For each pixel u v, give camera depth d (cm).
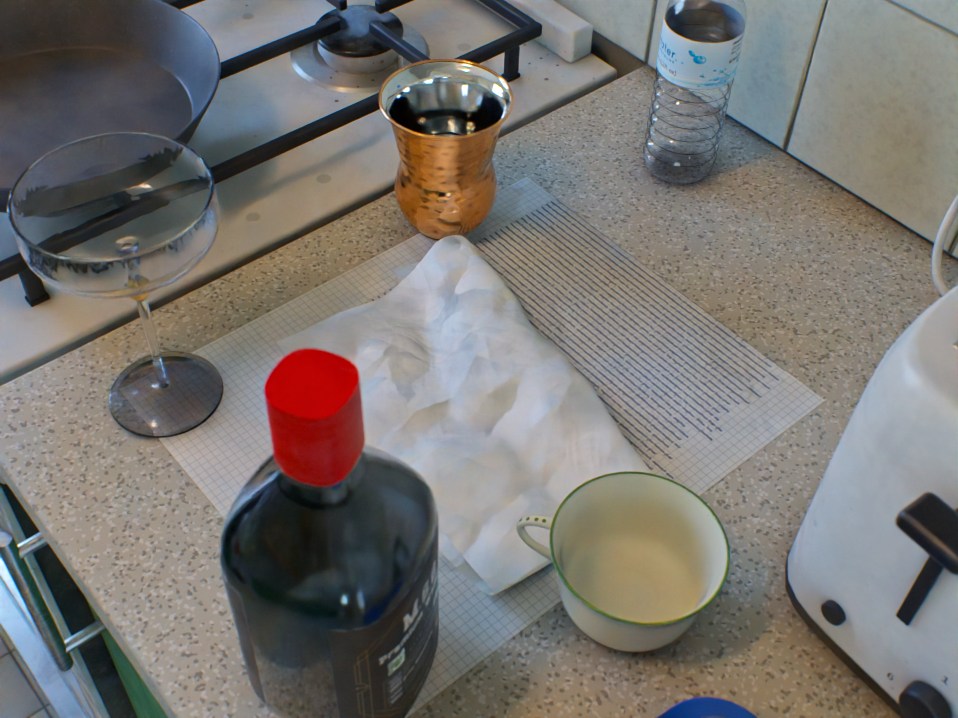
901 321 78.4
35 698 153.9
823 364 75.6
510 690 59.7
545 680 60.1
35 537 76.1
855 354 76.3
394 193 86.2
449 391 72.5
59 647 83.9
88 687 102.1
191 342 75.5
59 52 90.5
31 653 136.9
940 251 78.1
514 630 62.0
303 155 90.1
